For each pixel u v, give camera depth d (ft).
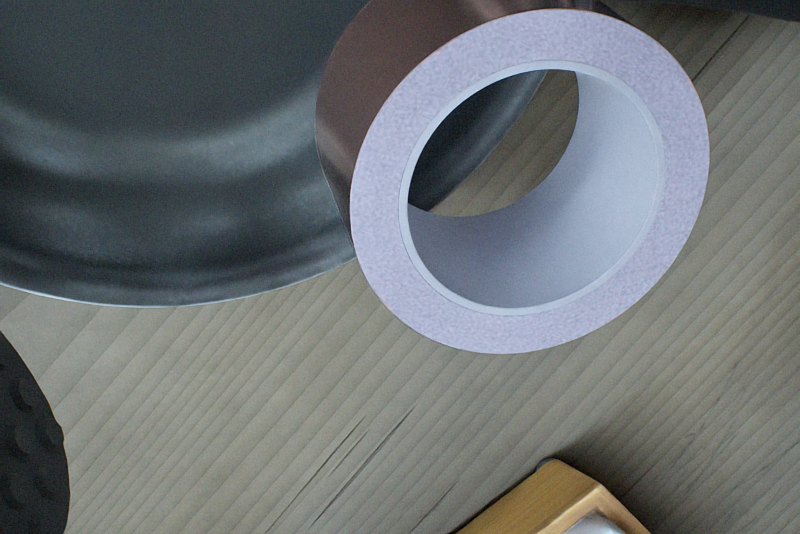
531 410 1.314
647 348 1.312
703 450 1.430
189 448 1.207
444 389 1.261
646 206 0.840
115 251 0.966
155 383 1.152
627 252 0.849
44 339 1.090
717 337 1.333
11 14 0.914
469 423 1.298
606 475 1.406
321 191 1.014
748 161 1.209
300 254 0.984
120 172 0.993
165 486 1.226
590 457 1.381
